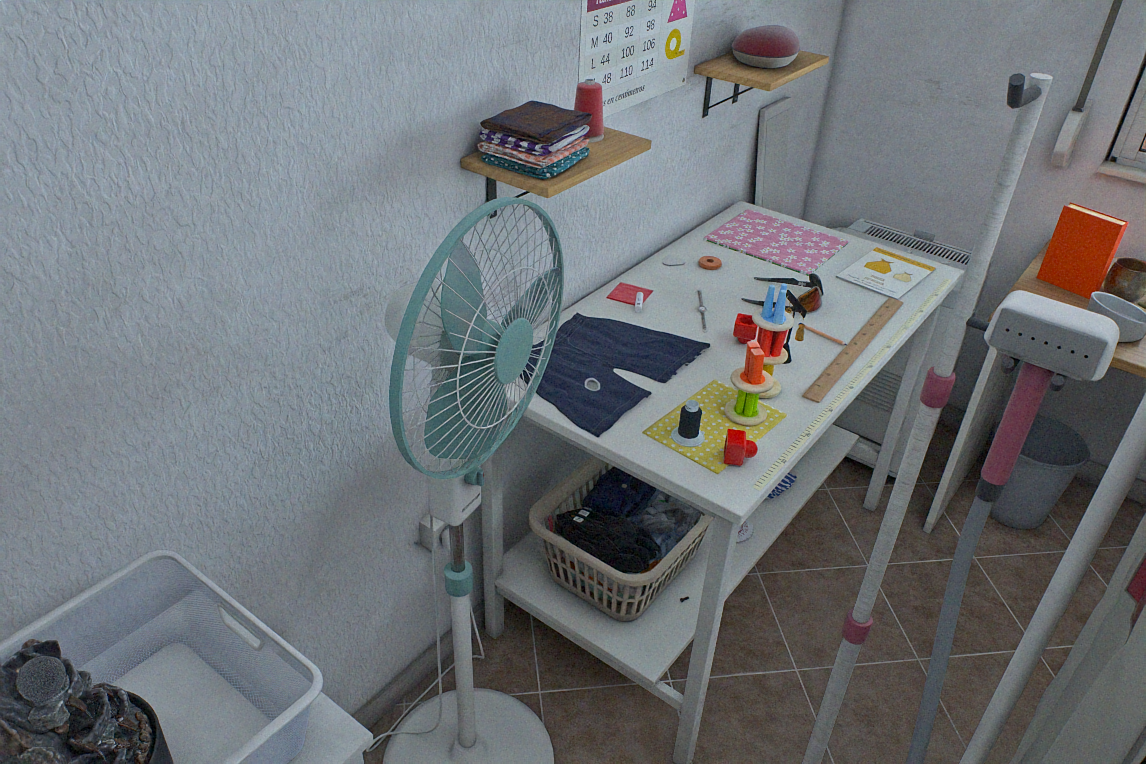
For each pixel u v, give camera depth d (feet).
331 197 4.497
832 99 9.172
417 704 6.847
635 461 5.222
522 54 5.230
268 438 4.781
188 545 4.618
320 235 4.534
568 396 5.699
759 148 8.217
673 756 6.489
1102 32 7.368
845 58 8.906
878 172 9.212
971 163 8.608
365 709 6.523
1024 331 3.078
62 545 4.023
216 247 4.072
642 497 7.039
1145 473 8.891
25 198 3.333
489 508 6.539
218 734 3.991
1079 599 7.936
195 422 4.354
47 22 3.167
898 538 8.487
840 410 5.754
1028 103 2.939
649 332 6.363
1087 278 7.370
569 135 5.004
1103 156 7.894
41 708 3.256
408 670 6.809
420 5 4.483
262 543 5.051
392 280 5.081
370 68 4.384
